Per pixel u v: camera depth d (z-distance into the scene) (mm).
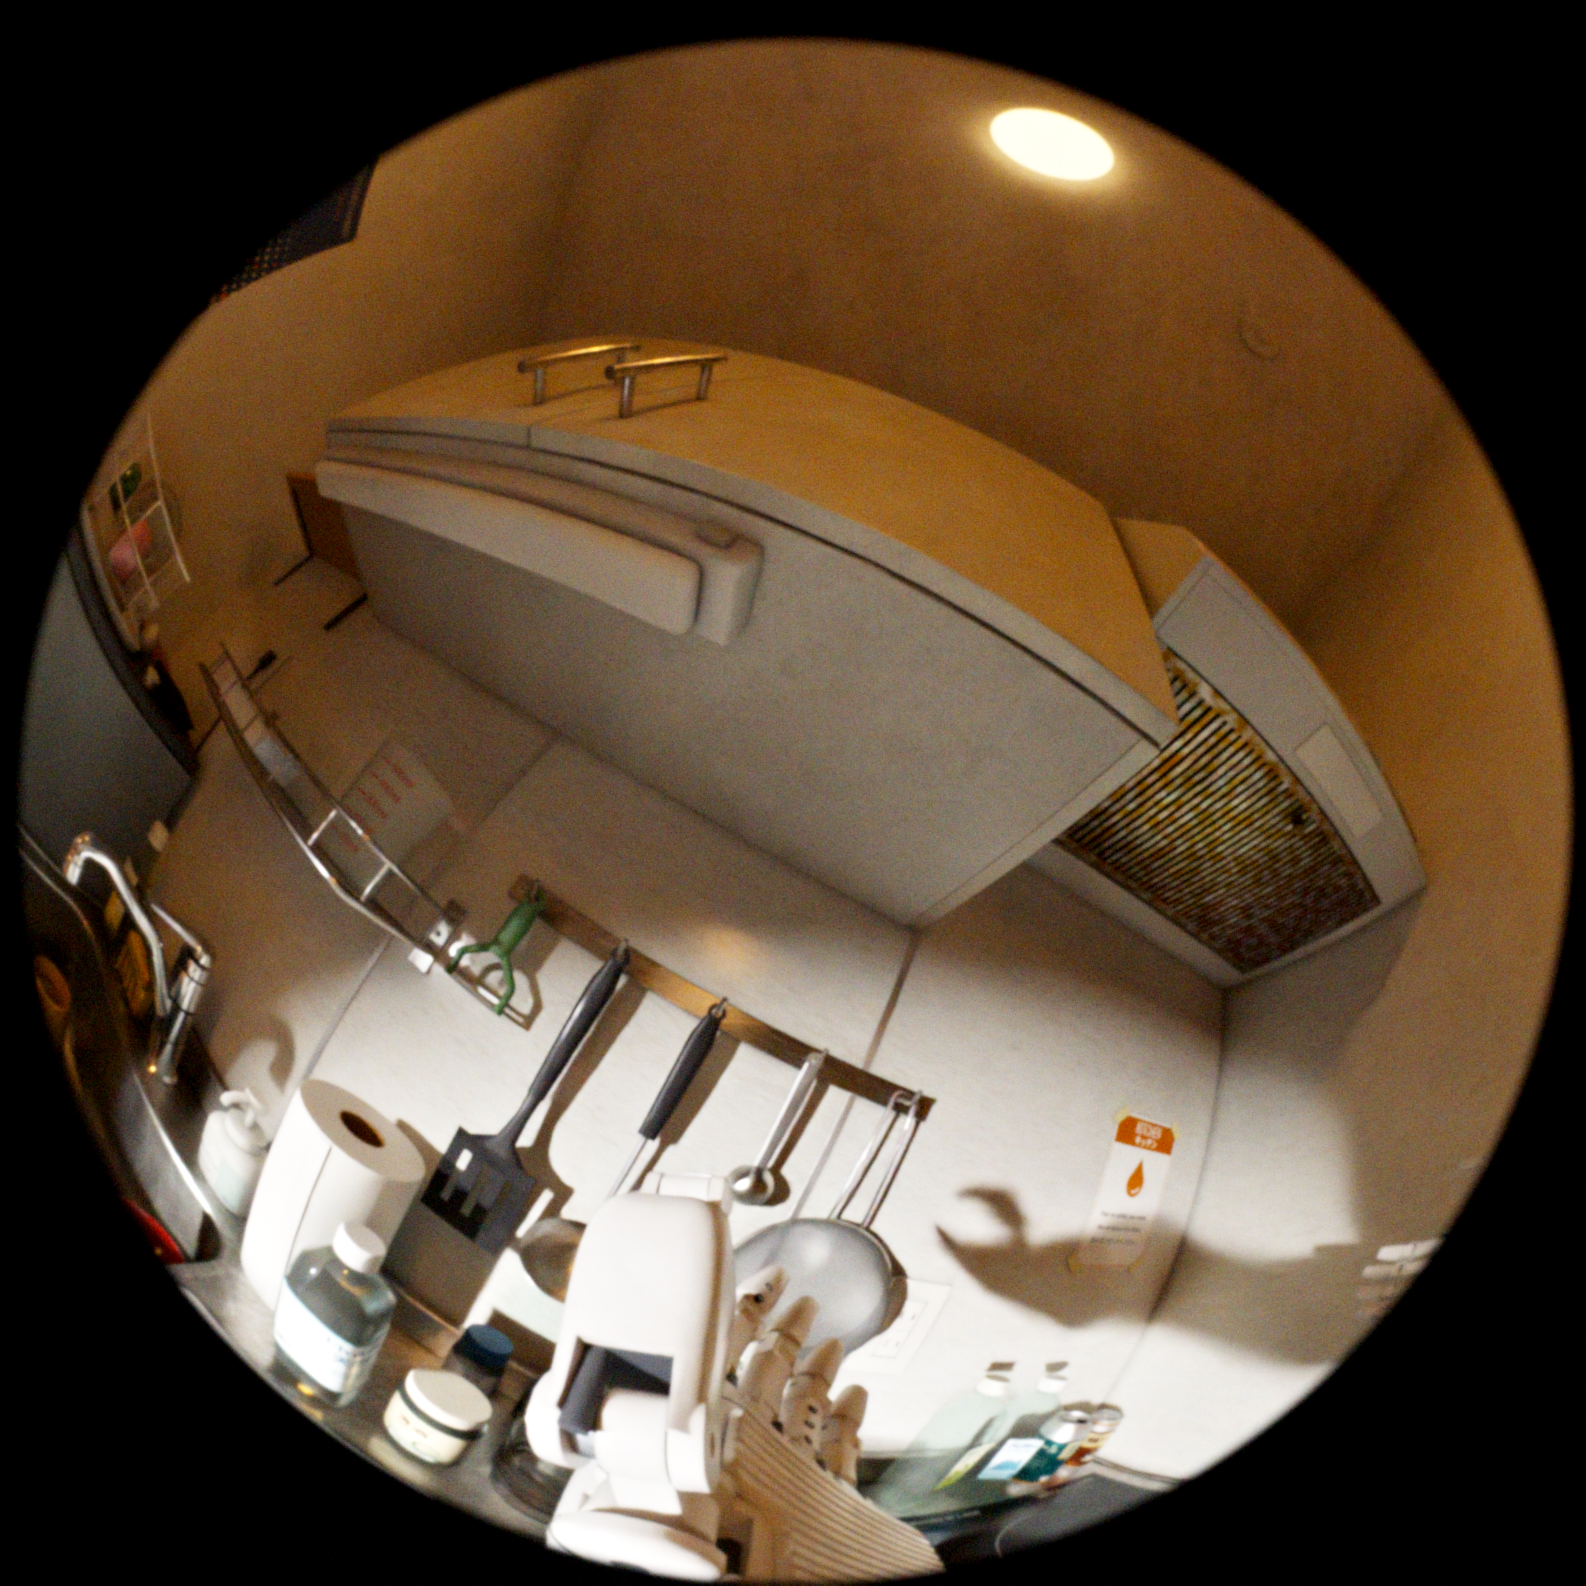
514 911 368
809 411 338
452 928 370
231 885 287
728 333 734
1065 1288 297
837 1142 367
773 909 469
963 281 486
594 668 394
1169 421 522
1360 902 316
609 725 453
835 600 255
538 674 441
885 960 469
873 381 744
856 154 260
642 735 440
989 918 523
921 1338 256
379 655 493
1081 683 225
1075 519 378
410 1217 221
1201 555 240
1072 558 293
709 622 267
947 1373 232
